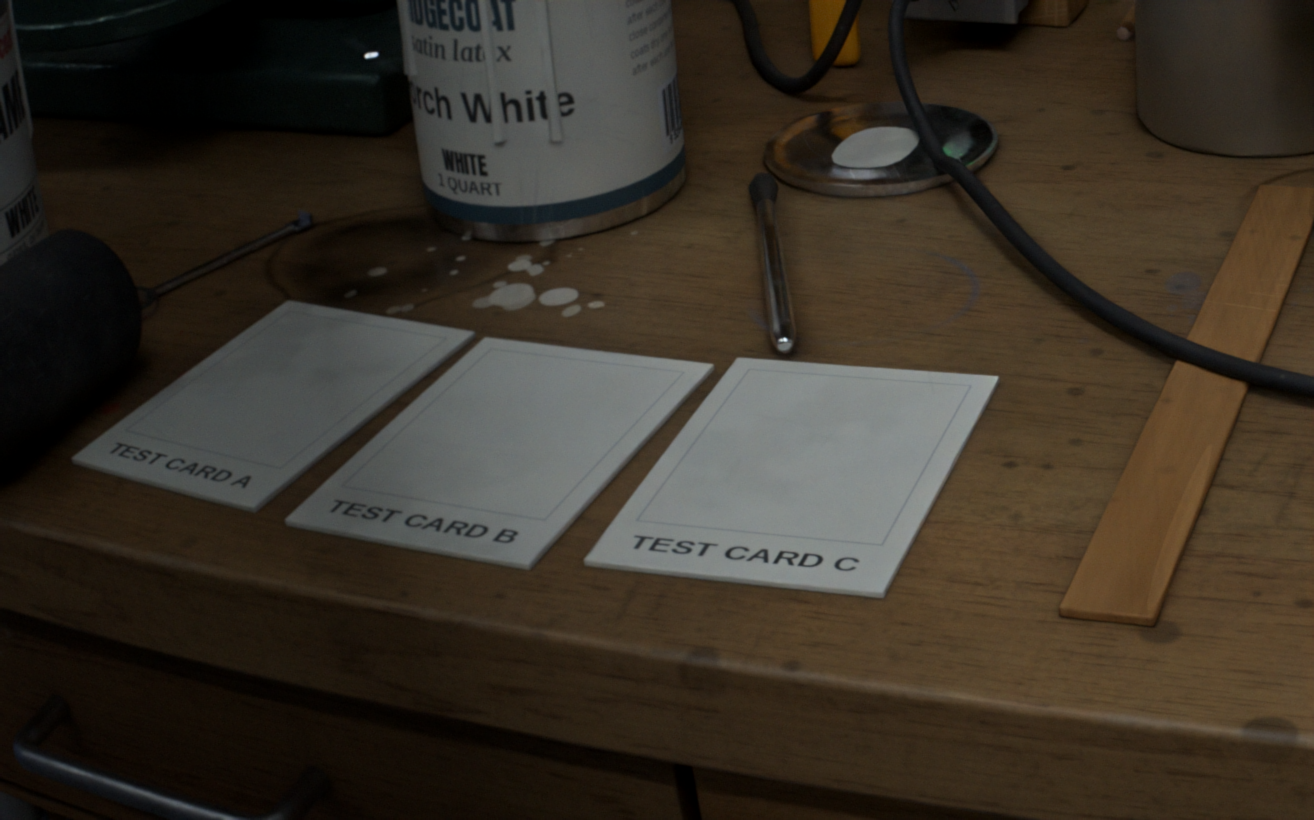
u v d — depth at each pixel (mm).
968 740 554
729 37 1032
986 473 654
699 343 733
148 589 602
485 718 589
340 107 912
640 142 820
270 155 900
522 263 792
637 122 817
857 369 711
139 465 642
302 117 918
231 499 625
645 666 567
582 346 730
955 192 853
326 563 598
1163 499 633
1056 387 704
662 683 568
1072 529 625
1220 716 542
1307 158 884
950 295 768
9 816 1257
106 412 679
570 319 749
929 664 562
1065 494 643
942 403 689
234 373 703
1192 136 886
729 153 893
